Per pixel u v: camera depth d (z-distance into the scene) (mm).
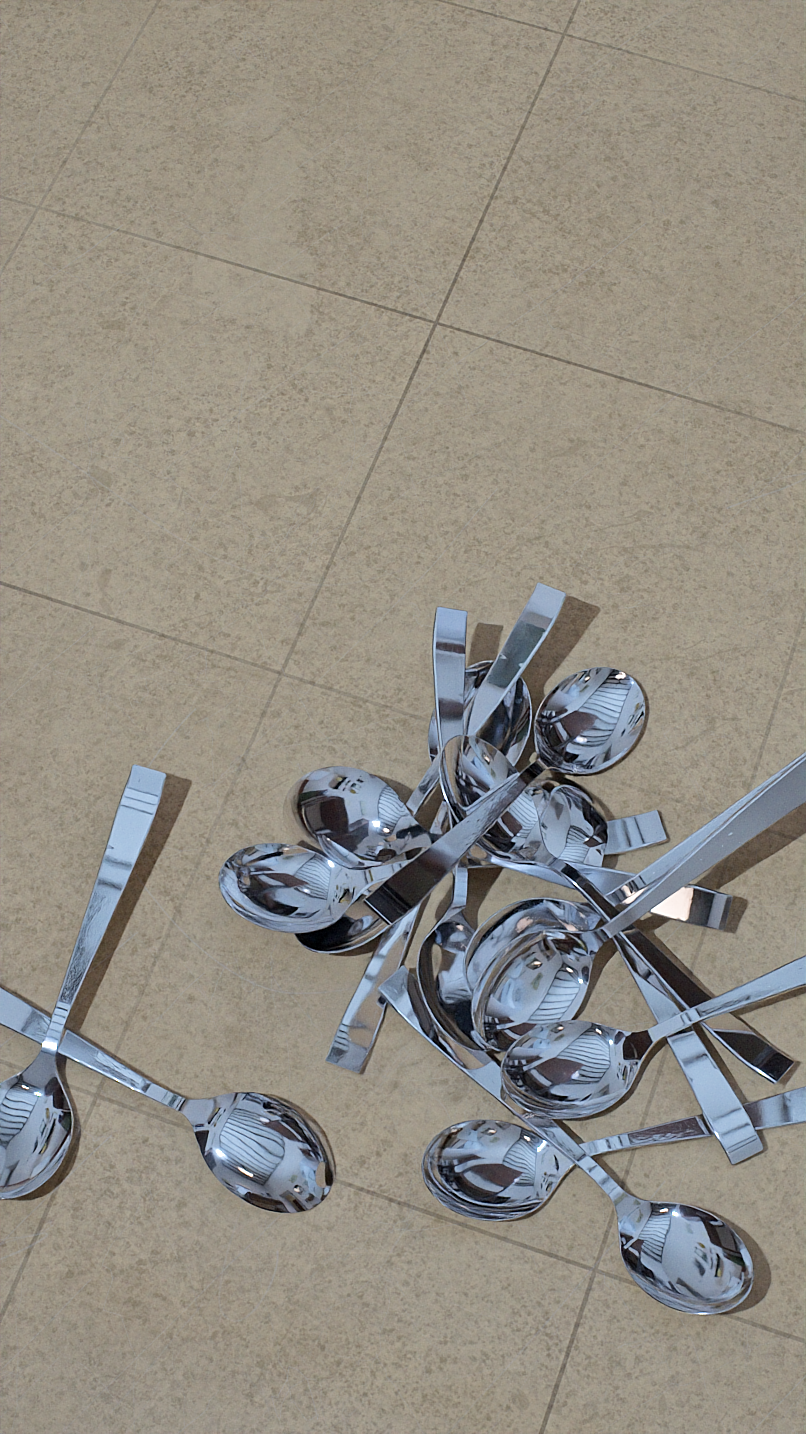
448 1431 856
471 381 1088
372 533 1046
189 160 1149
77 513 1047
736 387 1091
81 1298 876
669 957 951
